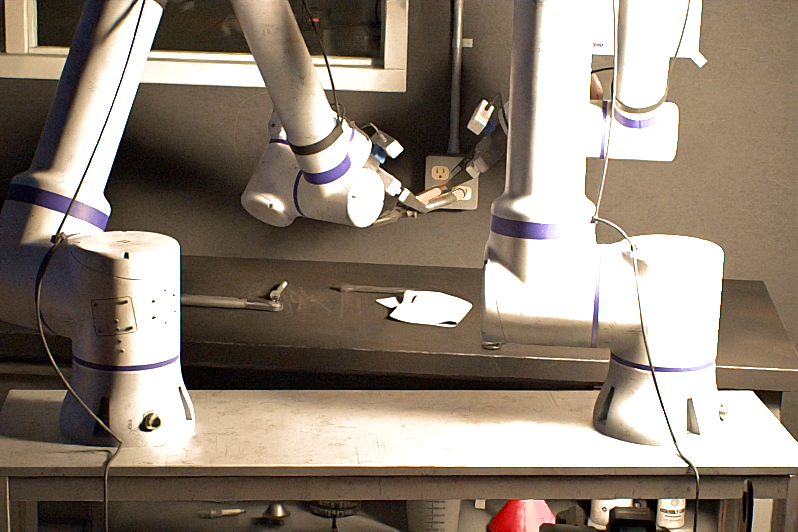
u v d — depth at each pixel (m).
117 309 2.639
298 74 2.978
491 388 3.742
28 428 2.742
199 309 3.372
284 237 3.774
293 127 3.043
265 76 2.986
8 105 3.752
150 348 2.668
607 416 2.776
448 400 2.924
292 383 3.775
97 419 2.622
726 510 3.023
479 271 3.705
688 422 2.761
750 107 3.628
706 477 2.670
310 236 3.769
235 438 2.722
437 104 3.678
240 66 3.686
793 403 3.773
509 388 3.739
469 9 3.626
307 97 3.007
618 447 2.726
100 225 2.814
